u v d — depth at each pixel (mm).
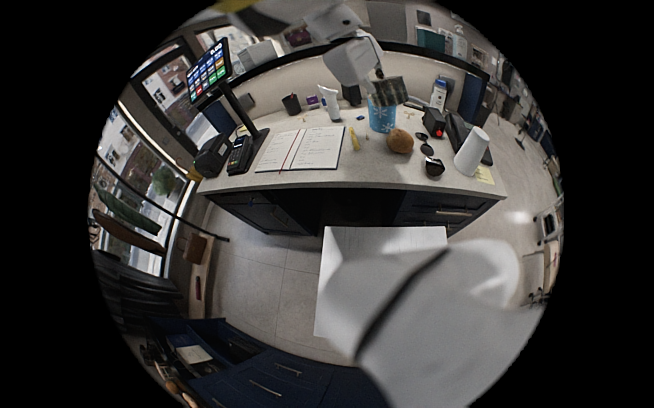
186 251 955
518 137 913
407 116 472
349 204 1213
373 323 71
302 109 641
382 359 53
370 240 485
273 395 275
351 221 1150
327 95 406
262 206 677
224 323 943
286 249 1181
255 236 1297
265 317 974
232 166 502
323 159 439
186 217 1234
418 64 321
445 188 331
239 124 778
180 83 622
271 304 1015
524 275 400
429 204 459
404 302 70
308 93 592
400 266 101
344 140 469
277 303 1011
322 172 430
